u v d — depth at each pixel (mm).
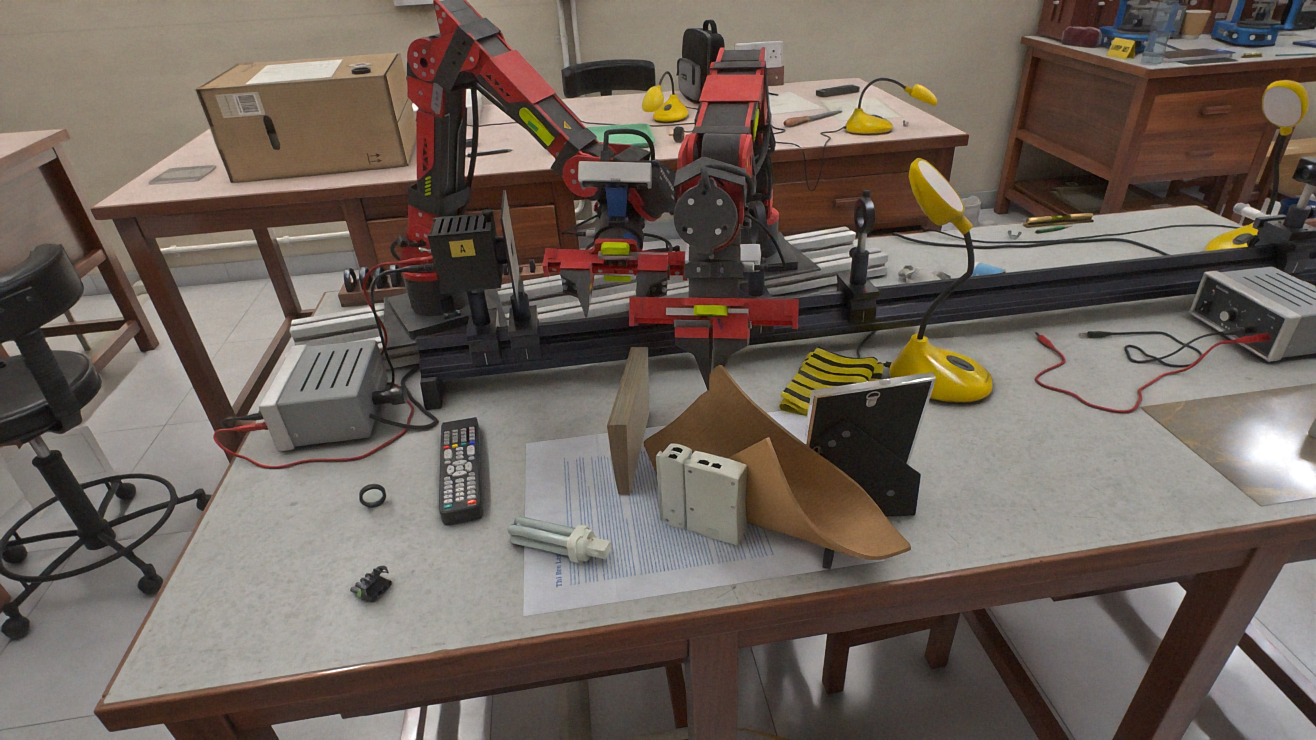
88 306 3457
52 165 2648
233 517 885
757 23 3397
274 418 954
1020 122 3751
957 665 1683
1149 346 1136
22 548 2055
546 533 802
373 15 3133
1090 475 892
